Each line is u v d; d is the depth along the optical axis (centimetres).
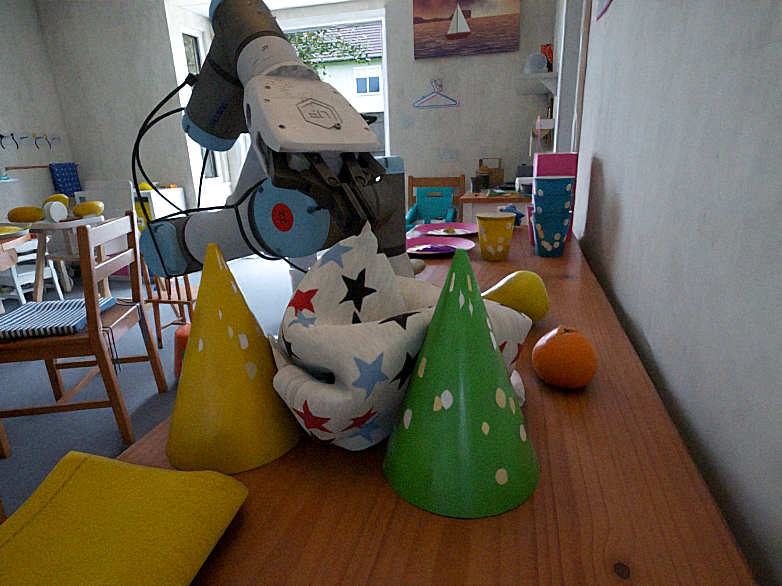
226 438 33.4
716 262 36.5
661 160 52.4
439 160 350.8
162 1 372.9
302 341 33.0
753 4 32.9
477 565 25.6
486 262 89.8
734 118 34.7
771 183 29.1
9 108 384.4
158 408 205.2
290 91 41.4
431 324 30.6
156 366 213.7
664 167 51.2
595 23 112.5
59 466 29.9
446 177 349.7
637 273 60.4
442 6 319.3
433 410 29.5
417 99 345.1
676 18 49.9
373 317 39.2
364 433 35.6
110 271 176.2
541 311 55.6
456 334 29.0
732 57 35.7
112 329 177.3
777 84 29.1
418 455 29.9
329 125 40.6
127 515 26.0
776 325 27.8
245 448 33.7
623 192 71.2
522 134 333.8
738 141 33.9
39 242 253.5
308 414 32.5
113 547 24.0
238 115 52.9
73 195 429.6
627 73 72.9
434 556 26.2
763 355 29.1
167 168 416.6
